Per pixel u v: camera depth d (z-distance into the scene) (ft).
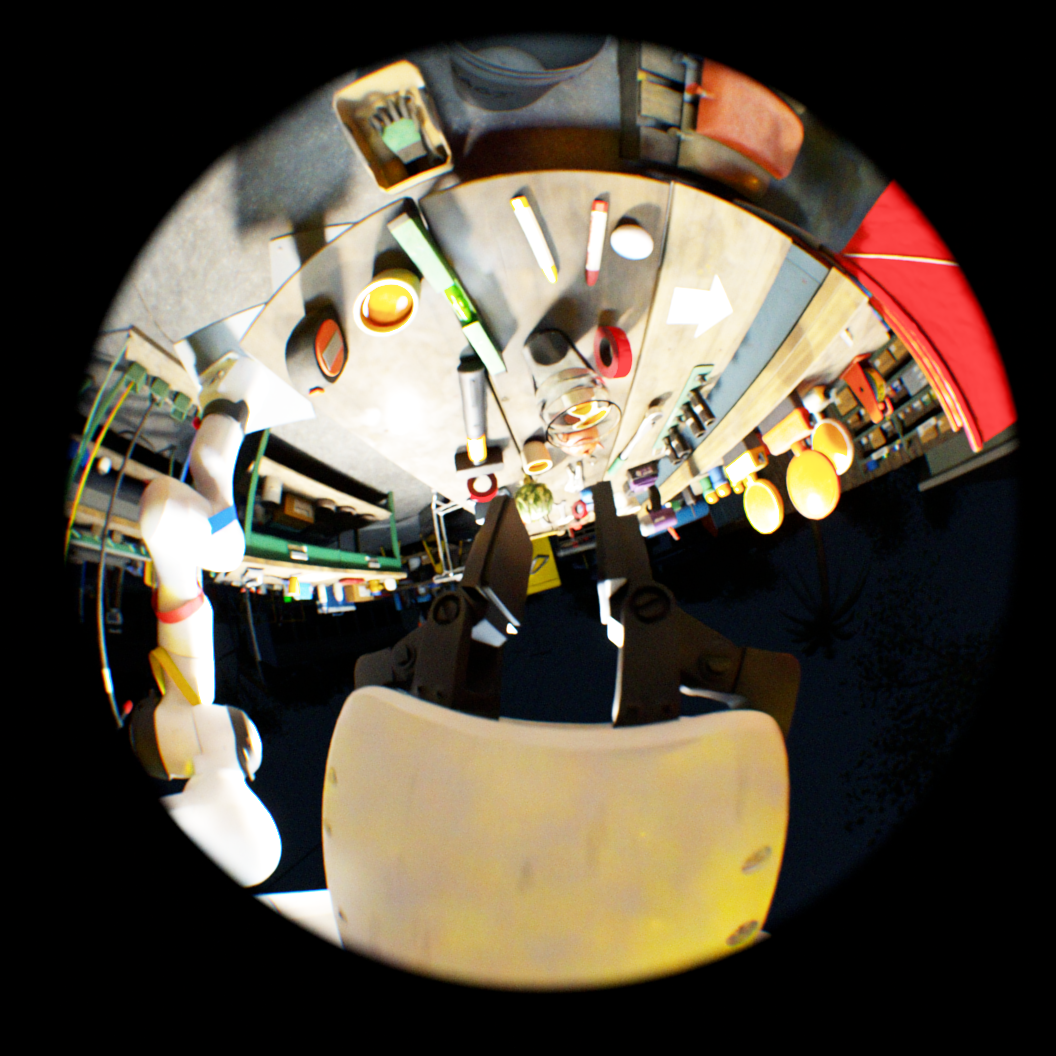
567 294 0.664
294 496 3.389
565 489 2.810
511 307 0.680
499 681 0.203
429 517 8.466
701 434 1.587
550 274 0.537
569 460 2.193
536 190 0.221
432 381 0.919
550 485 2.684
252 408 0.604
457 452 1.553
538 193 0.232
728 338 0.905
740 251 0.317
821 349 0.466
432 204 0.193
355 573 4.123
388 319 0.451
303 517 3.619
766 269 0.343
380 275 0.308
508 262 0.484
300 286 0.202
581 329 0.856
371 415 0.938
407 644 0.182
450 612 0.191
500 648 0.228
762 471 14.430
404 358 0.735
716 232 0.275
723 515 11.824
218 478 0.382
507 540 0.254
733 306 0.657
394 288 0.363
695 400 1.400
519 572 0.276
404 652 0.170
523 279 0.567
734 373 1.423
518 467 2.050
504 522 0.252
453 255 0.401
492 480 1.861
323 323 0.331
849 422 4.190
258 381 0.570
